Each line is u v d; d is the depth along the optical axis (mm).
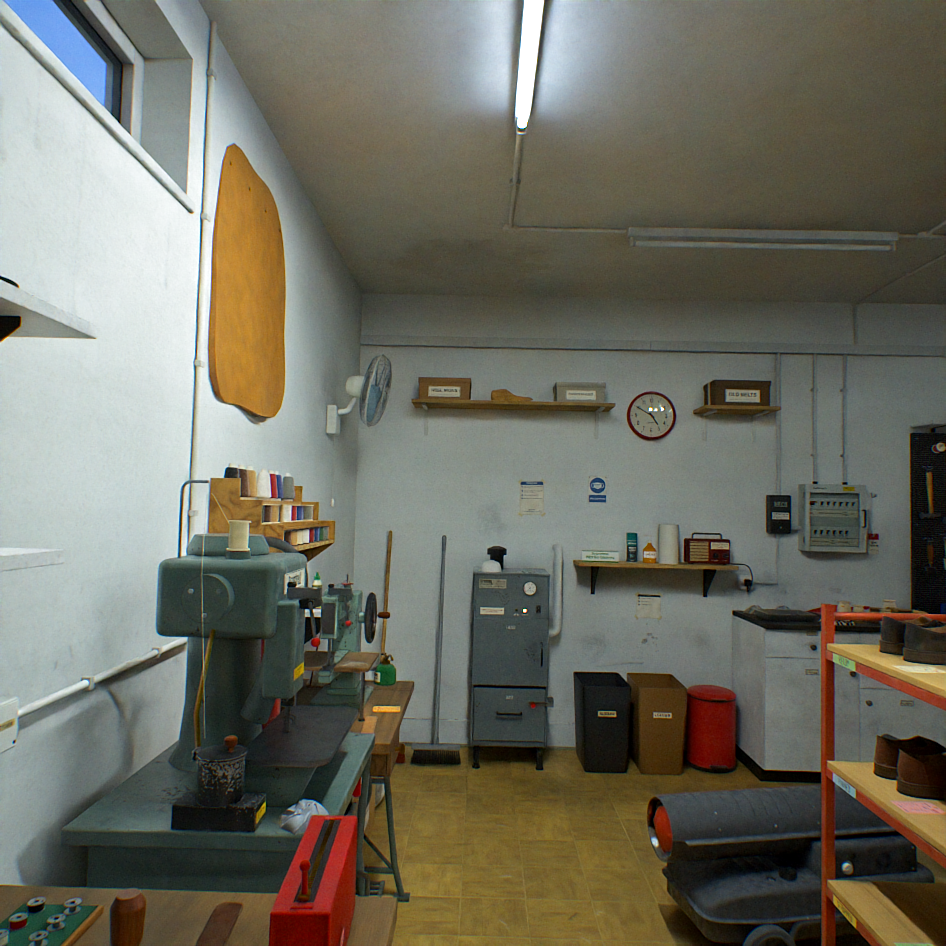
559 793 3622
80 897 993
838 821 2388
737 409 4185
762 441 4390
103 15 1661
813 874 2334
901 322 4416
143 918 524
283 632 1384
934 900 1751
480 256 3764
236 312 2218
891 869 2346
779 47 2025
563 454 4402
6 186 1155
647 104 2324
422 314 4456
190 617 1333
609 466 4394
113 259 1490
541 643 3906
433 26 1970
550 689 4332
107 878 1223
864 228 3283
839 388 4400
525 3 1813
